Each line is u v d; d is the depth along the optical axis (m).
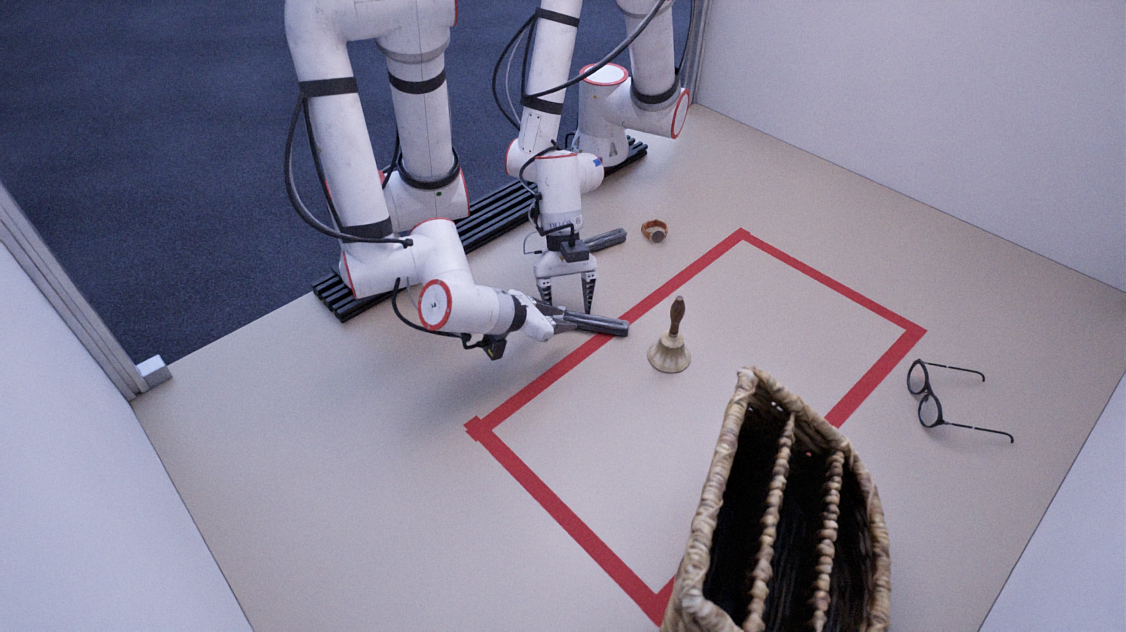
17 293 0.746
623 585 0.908
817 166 1.674
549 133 1.257
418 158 1.129
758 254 1.423
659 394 1.148
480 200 1.521
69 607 0.323
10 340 0.564
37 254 0.920
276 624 0.873
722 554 0.926
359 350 1.225
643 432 1.091
